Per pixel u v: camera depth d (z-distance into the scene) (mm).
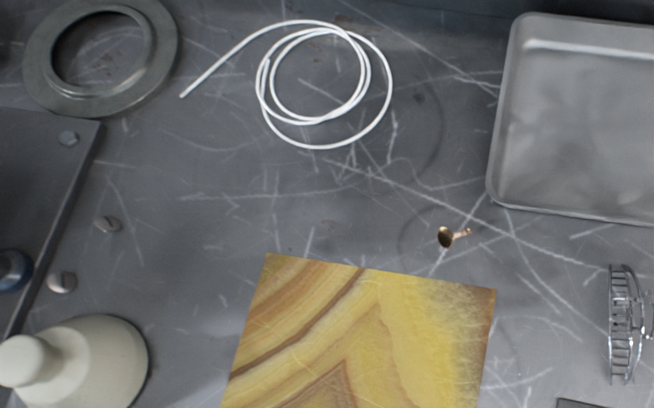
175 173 546
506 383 482
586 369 485
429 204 534
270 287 508
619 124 557
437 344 491
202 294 509
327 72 580
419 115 564
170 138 558
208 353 492
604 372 484
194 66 584
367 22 599
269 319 499
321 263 514
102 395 449
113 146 556
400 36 593
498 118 522
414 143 554
